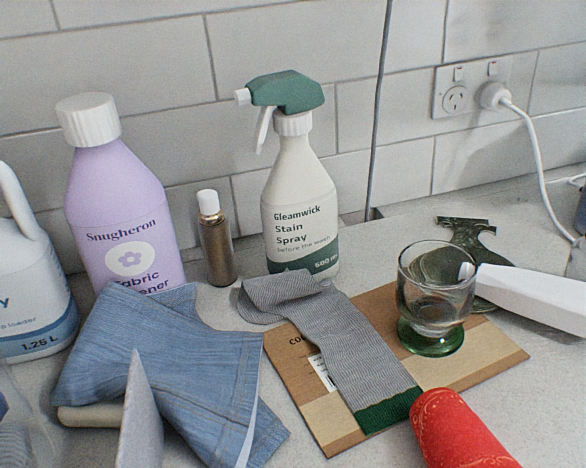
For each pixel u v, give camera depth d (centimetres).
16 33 53.7
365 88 68.3
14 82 56.1
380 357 54.4
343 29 63.3
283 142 55.7
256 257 71.2
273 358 55.6
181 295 60.1
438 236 72.6
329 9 61.6
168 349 56.1
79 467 47.1
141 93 60.5
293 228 59.4
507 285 56.4
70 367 49.8
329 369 53.2
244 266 69.7
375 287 64.7
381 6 63.2
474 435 40.4
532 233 71.8
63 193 64.1
